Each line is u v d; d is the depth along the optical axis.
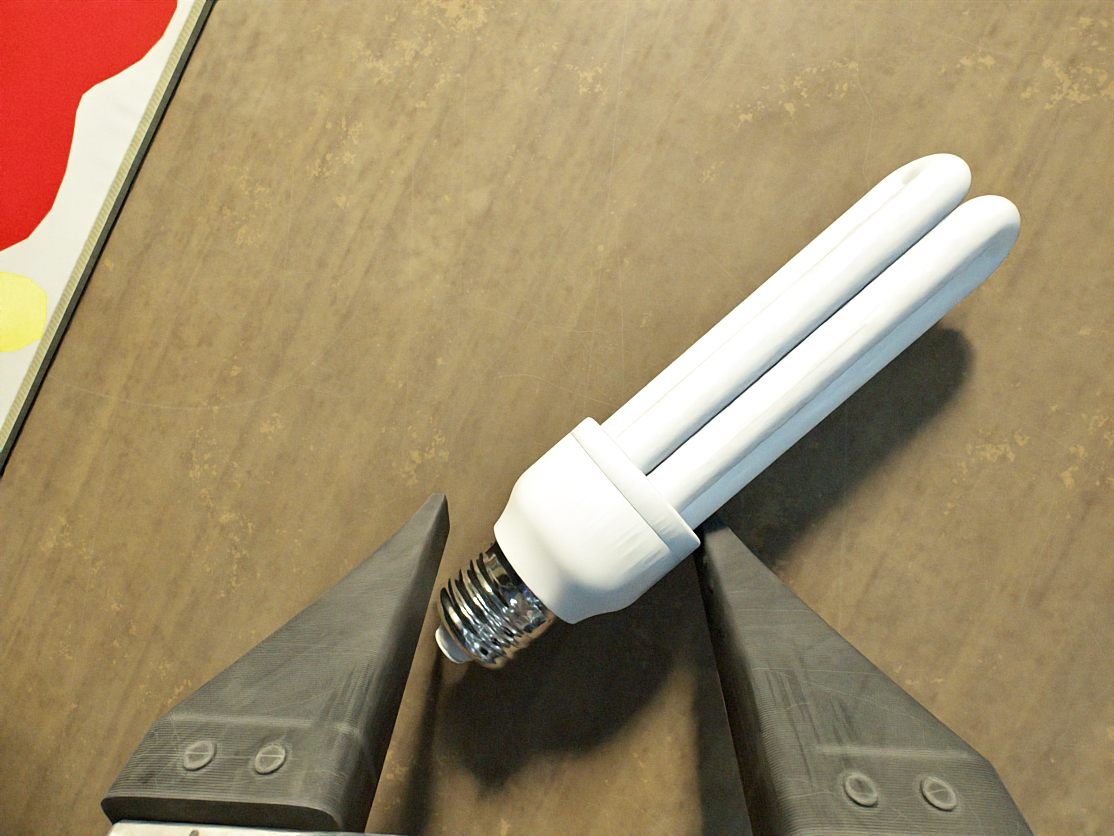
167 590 0.186
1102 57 0.150
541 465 0.138
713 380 0.130
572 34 0.173
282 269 0.184
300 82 0.186
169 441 0.188
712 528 0.140
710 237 0.164
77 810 0.188
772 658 0.106
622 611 0.163
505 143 0.174
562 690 0.165
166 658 0.185
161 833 0.086
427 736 0.171
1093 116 0.150
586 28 0.172
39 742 0.191
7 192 0.198
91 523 0.191
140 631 0.187
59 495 0.194
